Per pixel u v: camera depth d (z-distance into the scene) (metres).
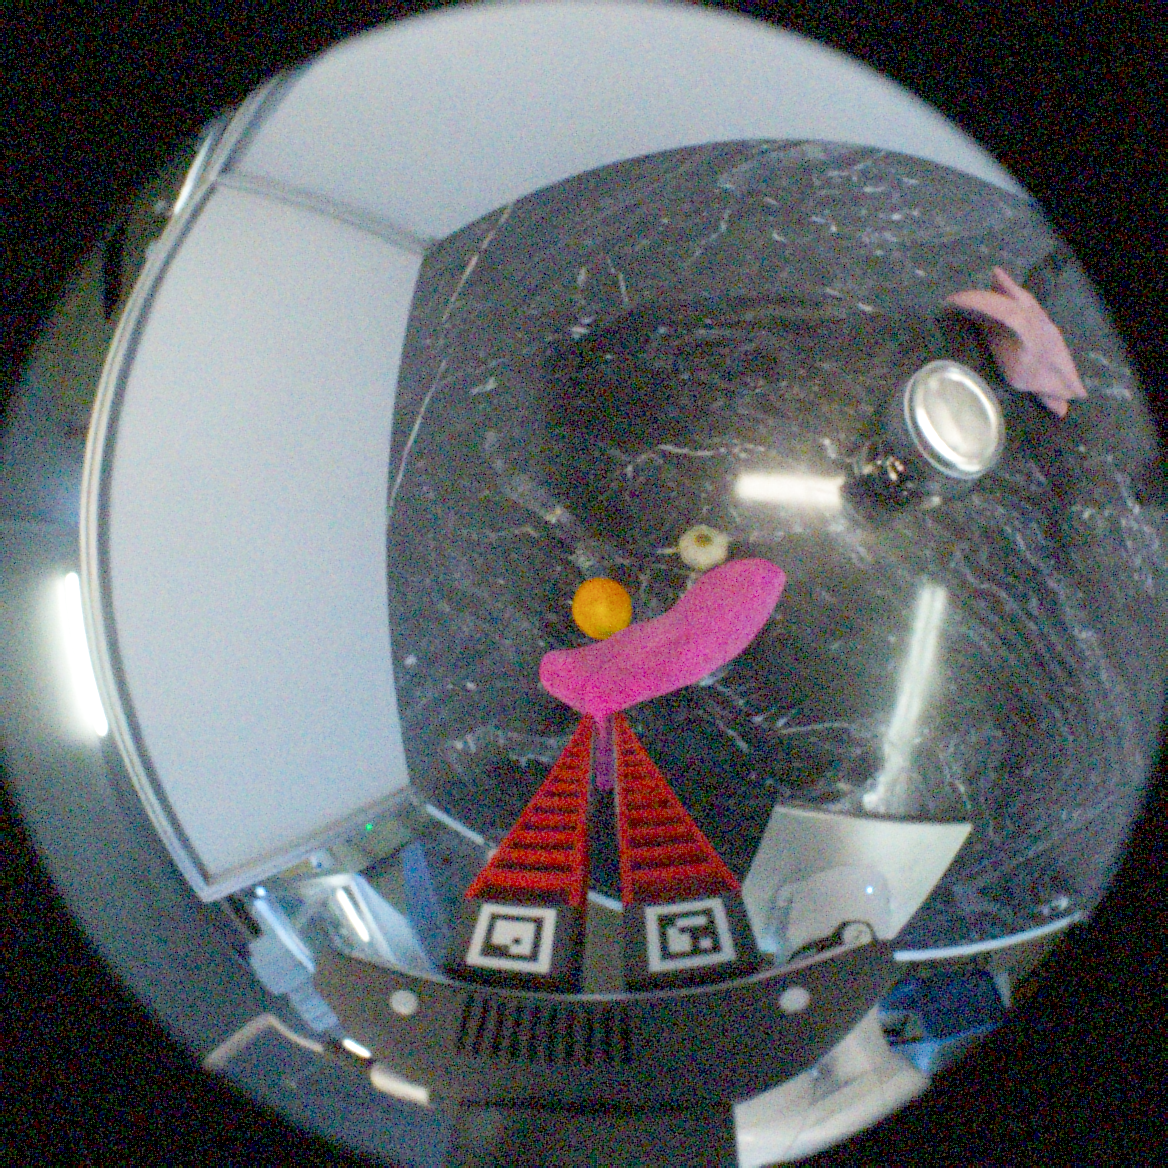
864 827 0.304
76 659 0.892
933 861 0.247
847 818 0.317
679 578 0.408
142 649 0.280
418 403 0.592
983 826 0.218
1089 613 0.136
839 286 0.257
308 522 0.528
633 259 0.369
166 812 0.272
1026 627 0.202
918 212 0.150
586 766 0.137
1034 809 0.168
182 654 0.343
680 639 0.223
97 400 0.137
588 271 0.402
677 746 0.431
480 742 0.606
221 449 0.365
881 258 0.215
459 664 0.604
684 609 0.273
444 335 0.547
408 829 1.367
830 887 0.299
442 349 0.552
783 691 0.362
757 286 0.306
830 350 0.285
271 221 0.261
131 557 0.258
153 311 0.169
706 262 0.326
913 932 0.249
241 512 0.418
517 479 0.500
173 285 0.176
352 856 1.121
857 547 0.308
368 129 0.178
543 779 0.546
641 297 0.376
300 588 0.529
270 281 0.328
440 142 0.257
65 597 0.803
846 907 0.258
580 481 0.453
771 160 0.227
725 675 0.394
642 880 0.079
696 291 0.342
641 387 0.398
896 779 0.295
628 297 0.384
